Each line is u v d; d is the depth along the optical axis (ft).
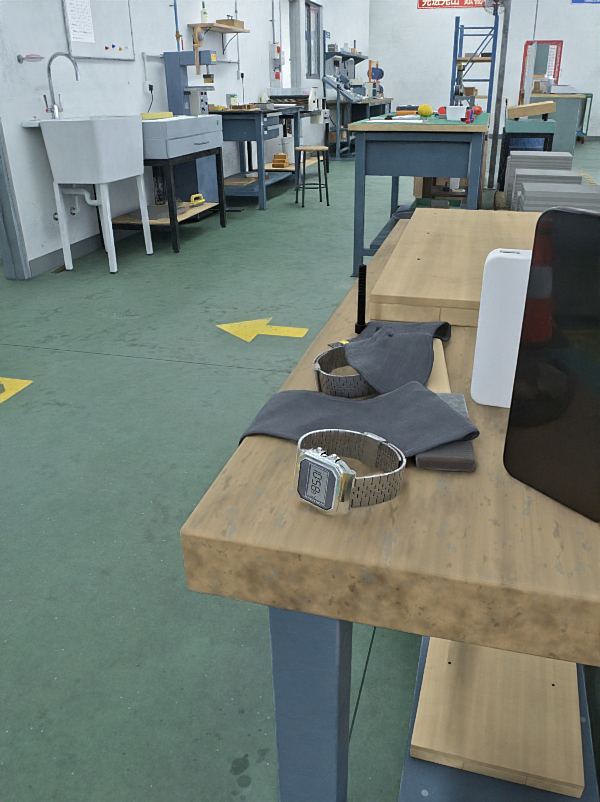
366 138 10.759
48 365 8.300
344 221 16.654
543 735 2.726
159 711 3.651
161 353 8.605
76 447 6.388
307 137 29.737
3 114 10.999
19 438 6.568
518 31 38.706
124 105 14.667
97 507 5.467
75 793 3.205
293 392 1.561
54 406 7.222
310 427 1.427
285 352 8.565
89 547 4.988
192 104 16.619
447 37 39.903
